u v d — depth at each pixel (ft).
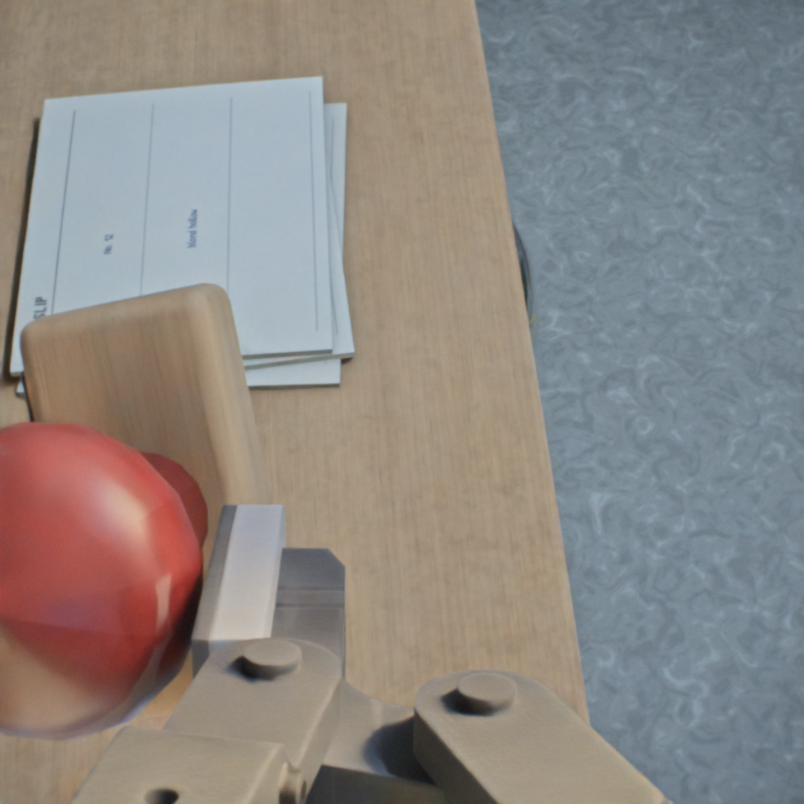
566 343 4.997
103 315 0.630
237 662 0.453
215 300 0.634
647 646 4.351
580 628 4.395
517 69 5.771
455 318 1.400
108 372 0.631
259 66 1.611
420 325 1.397
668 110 5.614
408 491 1.294
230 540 0.547
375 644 1.212
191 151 1.512
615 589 4.464
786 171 5.413
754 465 4.692
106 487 0.505
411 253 1.448
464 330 1.391
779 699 4.232
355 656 1.206
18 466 0.506
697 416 4.808
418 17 1.647
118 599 0.500
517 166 5.471
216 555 0.534
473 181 1.499
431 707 0.429
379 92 1.579
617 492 4.658
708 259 5.184
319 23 1.648
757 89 5.667
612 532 4.577
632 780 0.392
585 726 0.419
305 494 1.296
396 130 1.545
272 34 1.640
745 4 5.959
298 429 1.335
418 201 1.486
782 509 4.595
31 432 0.520
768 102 5.624
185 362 0.625
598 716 4.232
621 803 0.382
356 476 1.305
